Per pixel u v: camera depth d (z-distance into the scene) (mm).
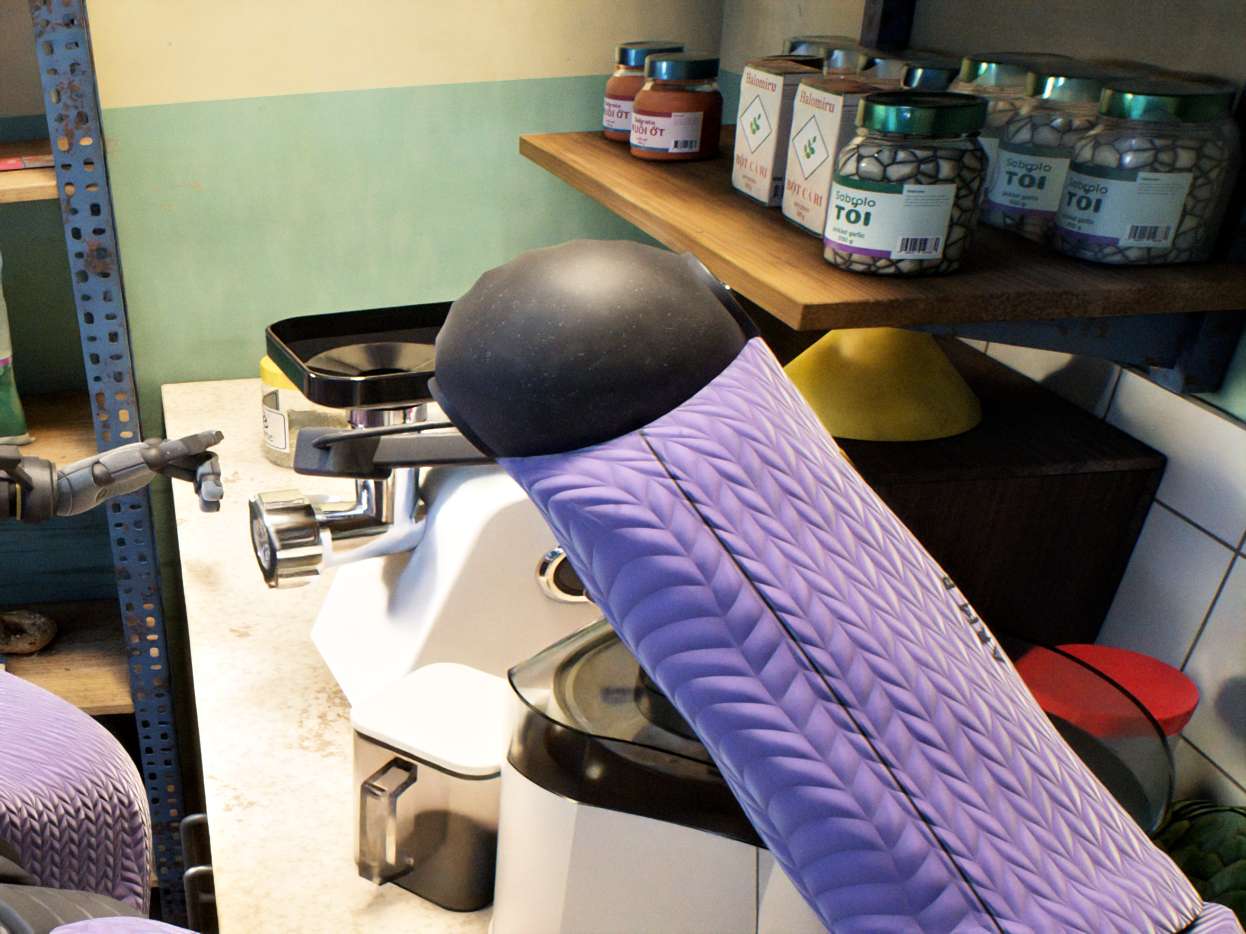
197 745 2016
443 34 1366
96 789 568
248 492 1337
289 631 1093
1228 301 663
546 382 310
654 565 298
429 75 1395
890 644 274
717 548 288
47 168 1287
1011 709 271
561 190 1467
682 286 304
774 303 711
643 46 1046
